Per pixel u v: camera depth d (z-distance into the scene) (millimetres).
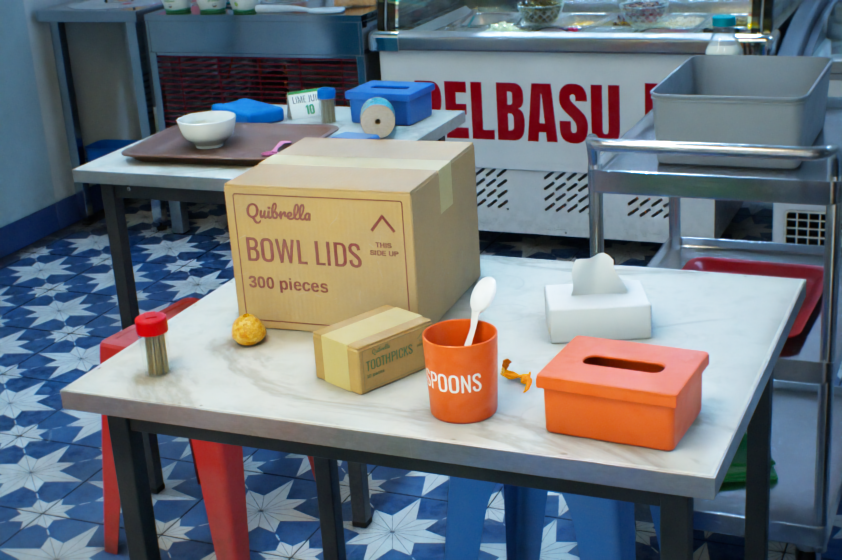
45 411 3418
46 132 4801
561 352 1511
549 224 4267
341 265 1753
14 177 4662
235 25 4390
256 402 1605
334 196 1722
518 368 1652
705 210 4054
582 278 1732
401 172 1772
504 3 4699
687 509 1432
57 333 3927
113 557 2730
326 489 2253
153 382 1680
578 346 1524
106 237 4782
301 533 2774
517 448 1453
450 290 1847
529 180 4243
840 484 2482
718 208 4097
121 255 2780
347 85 4423
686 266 2715
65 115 4803
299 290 1788
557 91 4096
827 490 2322
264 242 1781
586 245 4380
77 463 3134
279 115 2984
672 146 2152
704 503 2489
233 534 2571
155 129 4714
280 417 1562
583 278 1732
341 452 1589
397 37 4190
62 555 2749
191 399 1625
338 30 4253
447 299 1838
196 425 1609
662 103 2315
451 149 1869
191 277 4321
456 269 1865
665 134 2335
